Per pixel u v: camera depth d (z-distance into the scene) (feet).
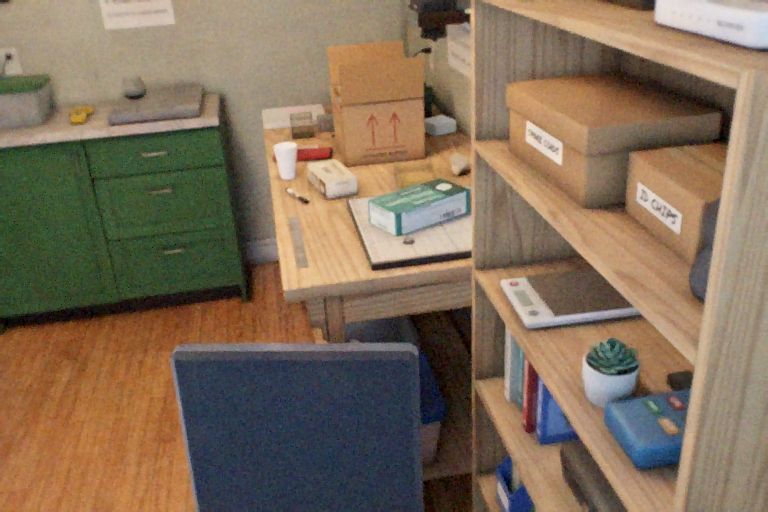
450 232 5.758
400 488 4.169
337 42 11.135
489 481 5.716
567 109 3.633
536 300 4.442
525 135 4.096
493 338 5.280
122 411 8.835
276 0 10.726
